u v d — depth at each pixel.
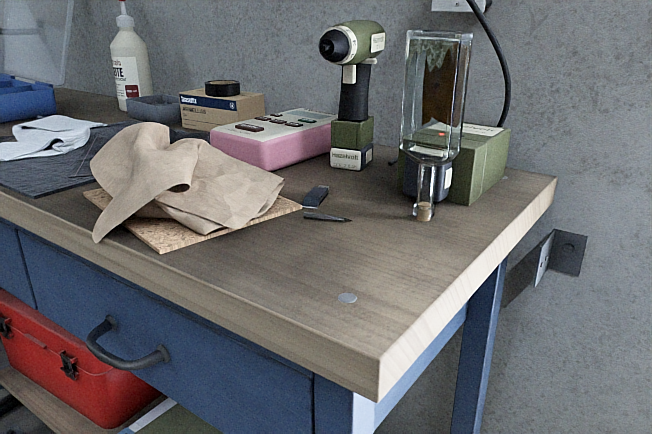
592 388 0.737
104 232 0.471
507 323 0.785
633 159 0.613
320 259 0.438
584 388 0.744
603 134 0.624
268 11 0.862
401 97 0.767
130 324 0.568
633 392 0.704
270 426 0.468
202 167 0.524
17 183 0.603
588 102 0.622
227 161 0.535
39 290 0.697
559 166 0.666
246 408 0.482
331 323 0.351
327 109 0.855
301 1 0.817
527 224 0.568
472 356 0.736
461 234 0.486
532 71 0.648
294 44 0.852
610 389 0.722
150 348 0.559
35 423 1.375
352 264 0.430
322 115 0.754
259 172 0.534
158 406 1.089
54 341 1.064
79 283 0.613
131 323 0.566
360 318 0.357
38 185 0.597
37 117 0.931
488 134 0.585
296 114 0.759
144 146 0.477
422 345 0.374
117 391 1.055
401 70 0.753
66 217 0.520
